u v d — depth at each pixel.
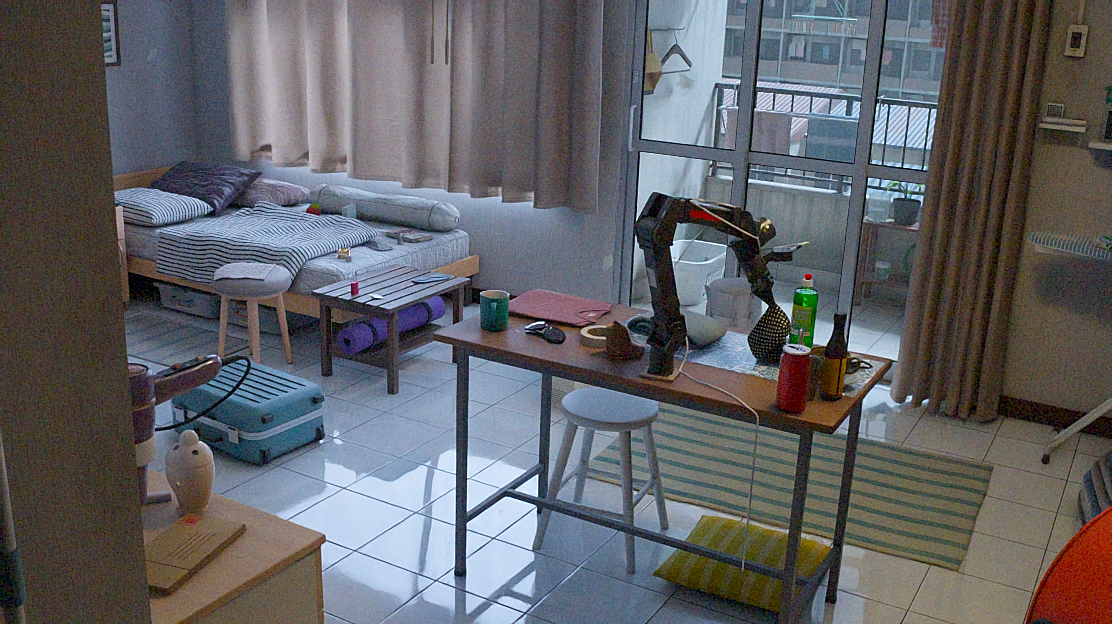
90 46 1.258
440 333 2.950
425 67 5.402
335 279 4.786
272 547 1.787
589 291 5.393
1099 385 4.299
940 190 4.360
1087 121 4.095
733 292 4.715
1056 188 4.208
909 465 3.997
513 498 3.290
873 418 4.432
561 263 5.435
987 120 4.105
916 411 4.522
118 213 5.249
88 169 1.287
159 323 5.220
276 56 5.809
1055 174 4.198
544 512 3.300
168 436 3.998
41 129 1.223
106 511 1.403
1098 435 4.331
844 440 4.190
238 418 3.748
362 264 4.915
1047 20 3.953
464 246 5.566
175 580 1.652
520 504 3.604
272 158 6.014
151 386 1.583
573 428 3.240
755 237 2.608
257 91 6.060
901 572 3.269
